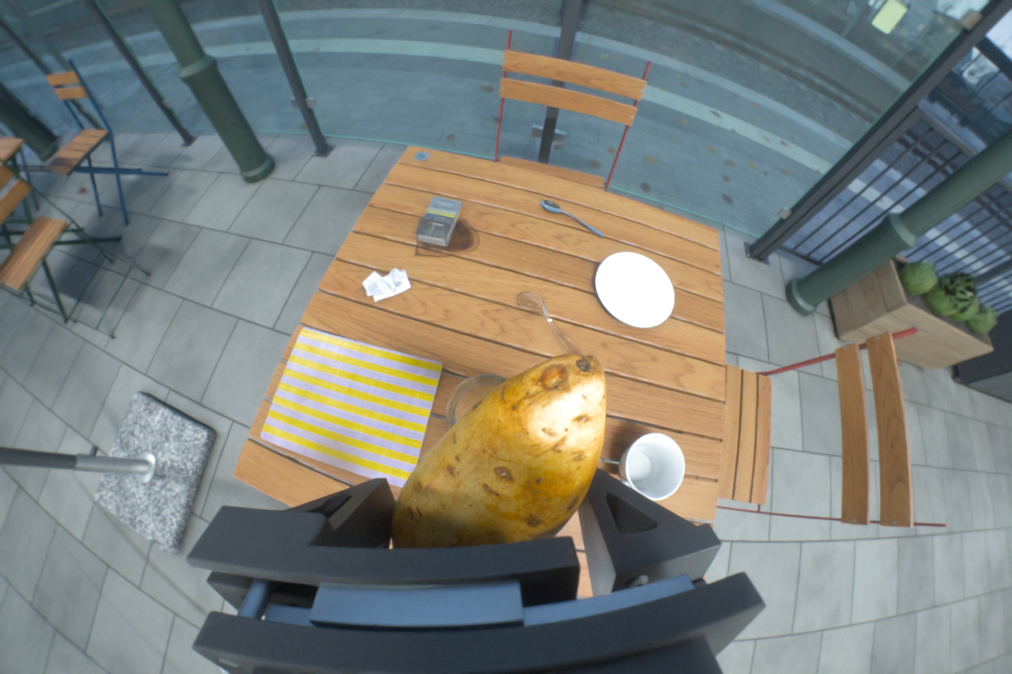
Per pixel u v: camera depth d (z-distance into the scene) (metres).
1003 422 1.358
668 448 0.395
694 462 0.438
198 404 1.019
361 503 0.084
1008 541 0.965
